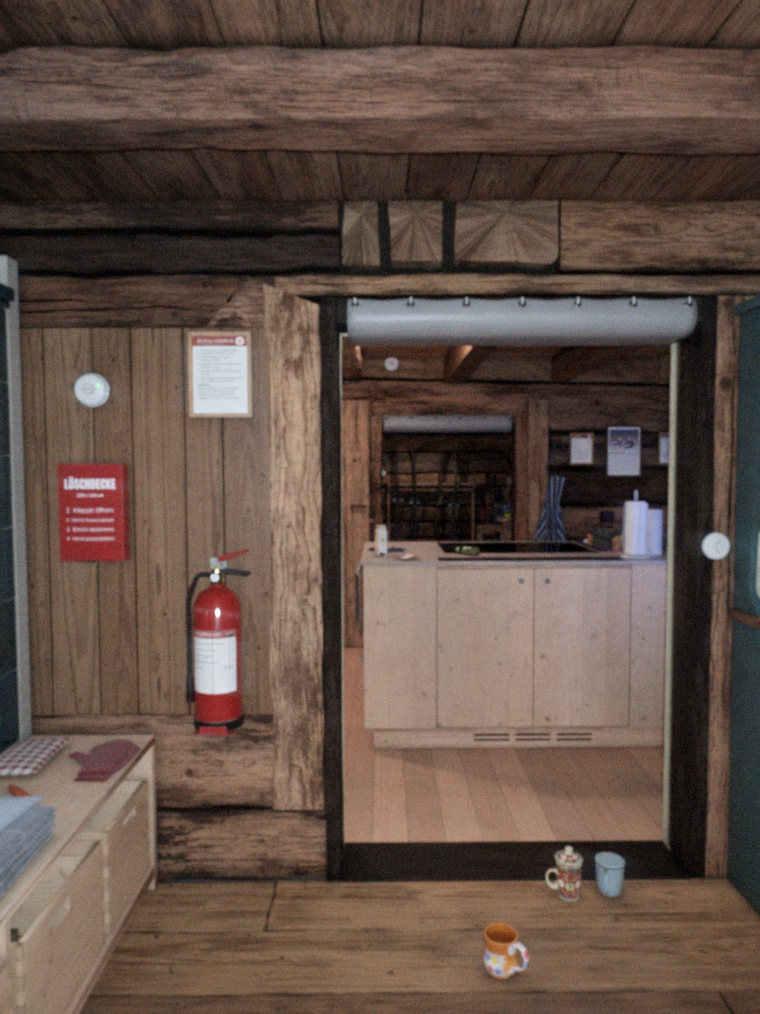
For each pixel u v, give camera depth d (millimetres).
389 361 5176
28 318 2203
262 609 2252
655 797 2867
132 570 2242
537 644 3308
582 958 1927
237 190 2105
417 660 3308
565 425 5265
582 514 5292
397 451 9135
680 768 2378
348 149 1525
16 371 2162
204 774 2286
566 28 1337
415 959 1925
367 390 5245
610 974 1866
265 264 2201
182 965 1905
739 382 2206
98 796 1822
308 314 2202
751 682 2141
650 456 5283
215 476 2230
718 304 2215
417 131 1438
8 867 1423
